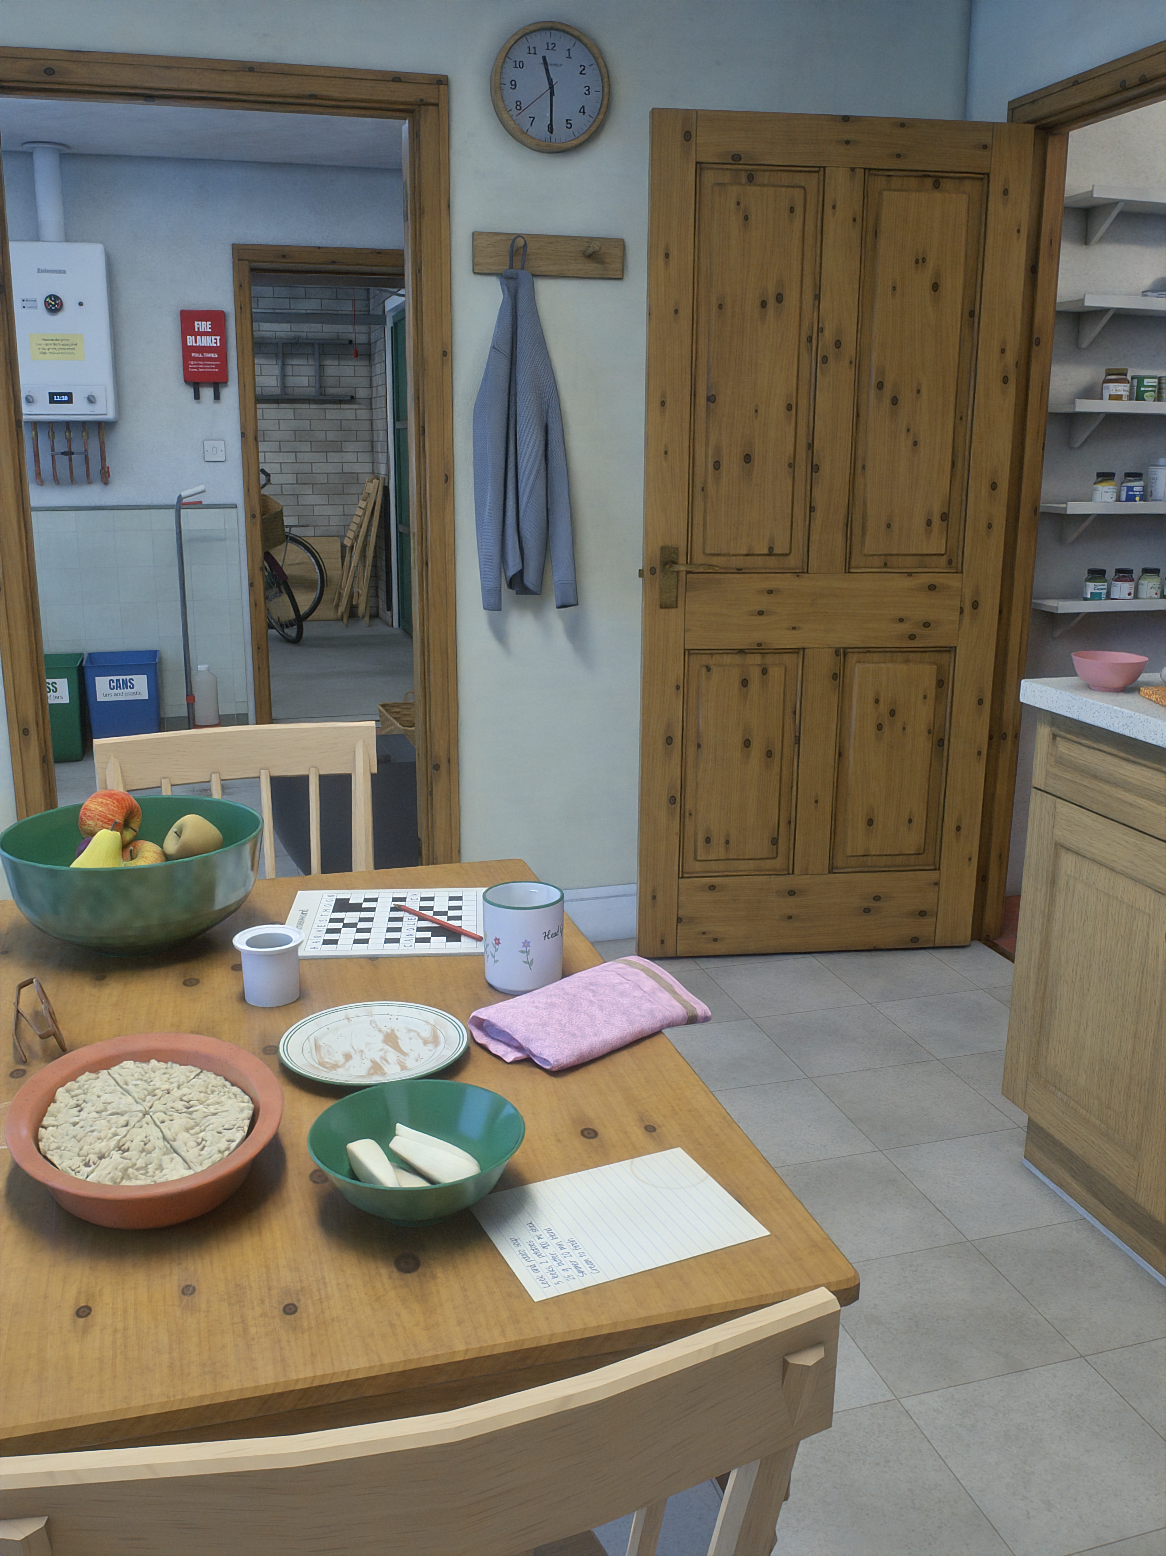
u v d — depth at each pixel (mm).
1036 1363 1884
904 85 3182
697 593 3137
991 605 3222
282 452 9358
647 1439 573
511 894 1361
